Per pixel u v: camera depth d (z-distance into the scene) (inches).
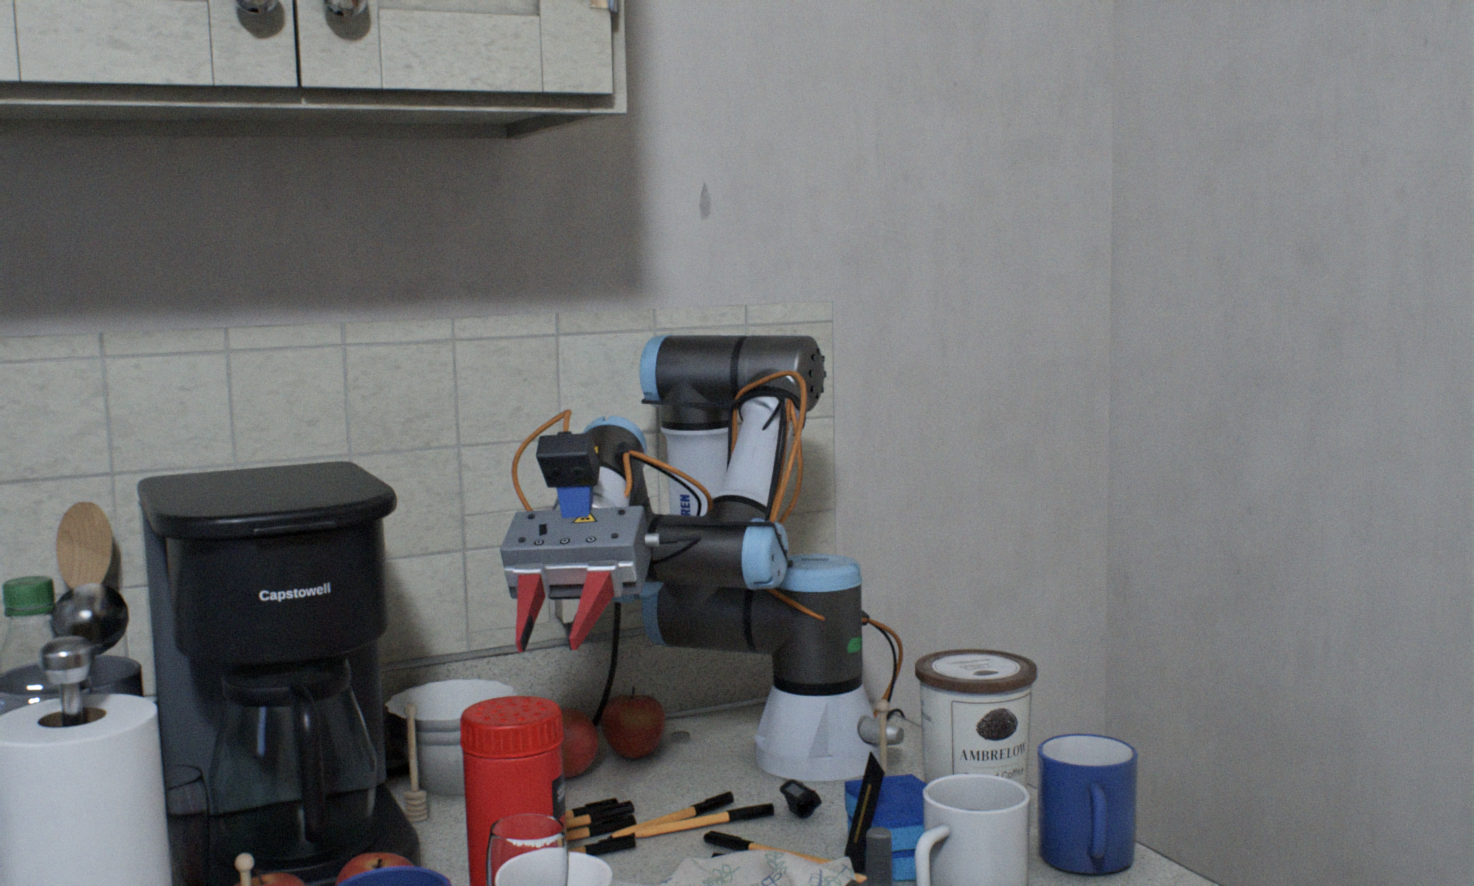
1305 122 60.98
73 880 34.77
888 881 44.94
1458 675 56.34
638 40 60.86
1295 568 63.40
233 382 55.36
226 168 54.53
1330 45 59.49
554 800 43.21
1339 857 62.40
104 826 34.97
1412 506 57.67
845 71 65.15
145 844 35.91
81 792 34.61
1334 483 61.10
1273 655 64.95
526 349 60.16
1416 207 56.41
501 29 45.64
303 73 43.26
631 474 49.57
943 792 46.00
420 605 59.47
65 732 35.04
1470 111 53.96
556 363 60.80
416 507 58.94
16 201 51.64
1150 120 69.35
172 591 45.14
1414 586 57.87
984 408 70.43
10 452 52.34
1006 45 68.61
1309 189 61.07
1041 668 73.74
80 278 52.82
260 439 56.02
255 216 55.16
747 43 62.97
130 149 53.04
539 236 60.00
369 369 57.50
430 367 58.54
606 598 44.85
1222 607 67.58
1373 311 58.63
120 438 53.87
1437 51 55.02
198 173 54.13
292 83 43.16
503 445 60.21
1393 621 58.92
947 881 43.90
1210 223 66.36
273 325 55.79
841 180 65.69
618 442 50.95
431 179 57.84
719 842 50.04
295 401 56.42
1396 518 58.40
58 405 52.85
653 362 56.97
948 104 67.62
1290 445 63.11
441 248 58.33
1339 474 60.83
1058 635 73.96
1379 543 59.25
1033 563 72.76
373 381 57.63
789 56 63.89
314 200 56.02
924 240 67.91
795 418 53.99
